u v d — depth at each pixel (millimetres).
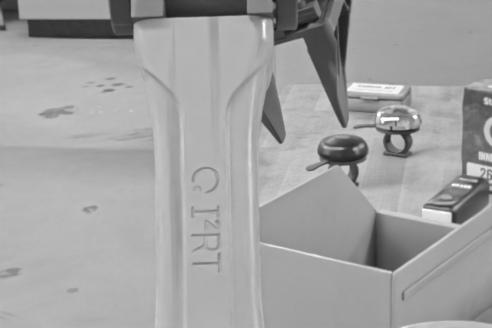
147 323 2978
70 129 4419
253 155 615
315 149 1534
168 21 626
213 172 609
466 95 1360
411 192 1387
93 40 5645
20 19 6100
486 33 2329
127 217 3619
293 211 1038
